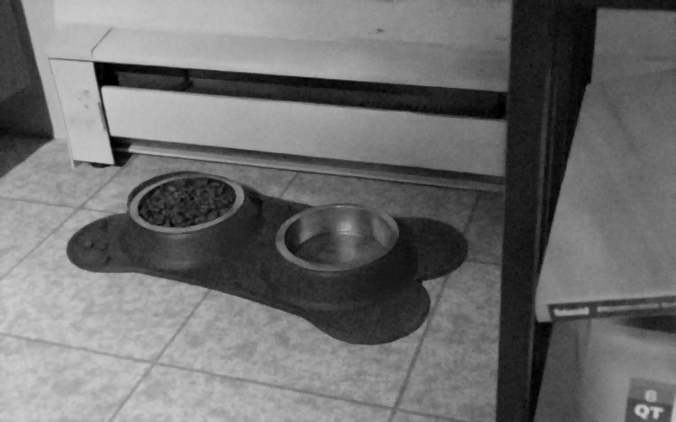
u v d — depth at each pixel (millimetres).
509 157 495
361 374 851
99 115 1182
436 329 902
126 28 1178
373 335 896
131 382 862
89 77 1163
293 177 1196
